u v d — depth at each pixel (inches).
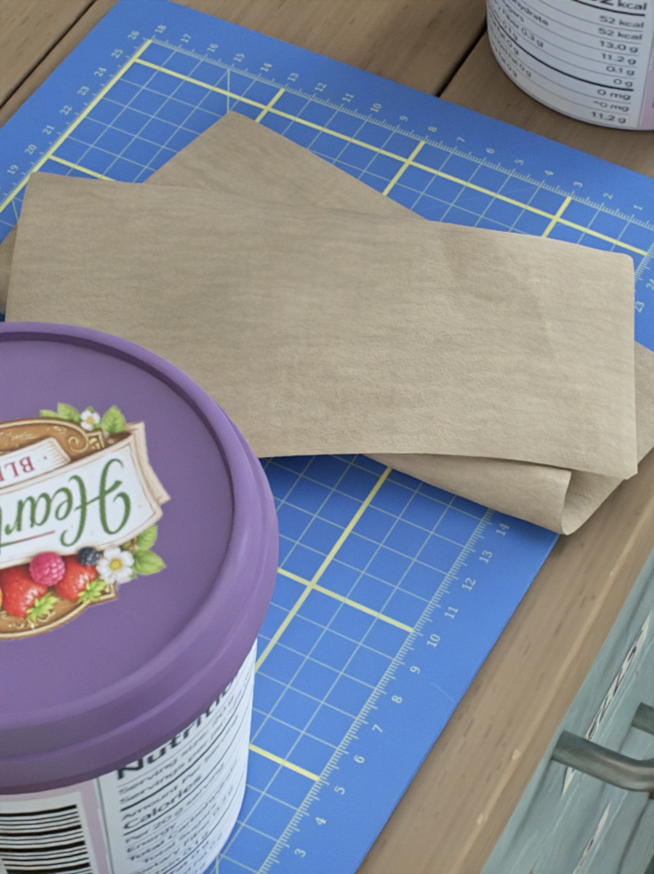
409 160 26.21
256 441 22.95
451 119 26.63
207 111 26.78
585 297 24.08
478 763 21.38
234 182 25.95
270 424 23.01
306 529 22.95
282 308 23.72
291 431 22.92
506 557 22.69
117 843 18.50
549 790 26.42
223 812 19.98
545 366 23.33
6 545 17.56
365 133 26.50
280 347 23.46
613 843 36.11
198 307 23.82
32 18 28.14
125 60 27.38
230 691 18.06
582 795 29.62
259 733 21.47
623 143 26.55
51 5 28.28
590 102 26.40
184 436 18.21
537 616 22.42
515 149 26.30
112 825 18.14
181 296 23.93
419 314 23.67
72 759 16.67
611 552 22.88
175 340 23.65
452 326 23.57
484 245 24.41
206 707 17.36
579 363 23.45
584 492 23.08
